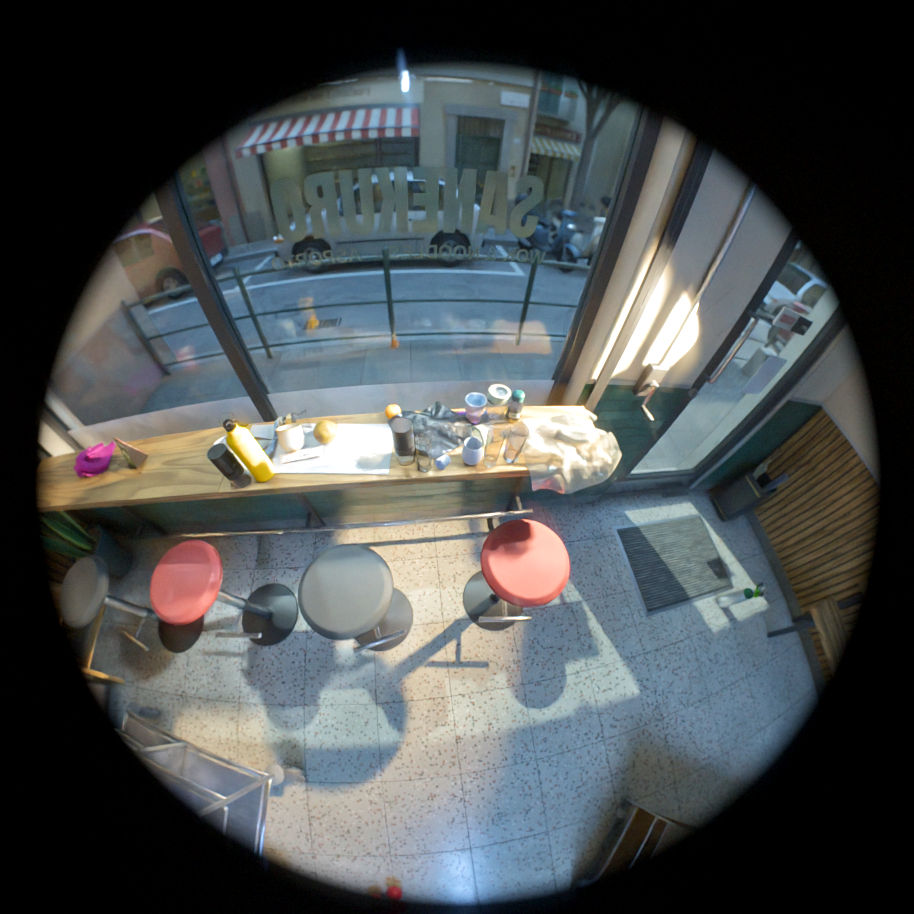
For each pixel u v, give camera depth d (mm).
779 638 1535
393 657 1485
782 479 1657
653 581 1792
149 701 1134
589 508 2092
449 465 962
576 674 1474
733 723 1252
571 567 1833
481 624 1602
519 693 1414
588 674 1473
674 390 1217
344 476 914
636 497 2173
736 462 1931
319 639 1500
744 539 2003
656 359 1063
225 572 1647
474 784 1151
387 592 972
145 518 1521
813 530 1508
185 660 1317
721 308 858
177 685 1229
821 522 1445
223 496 871
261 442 967
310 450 939
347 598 939
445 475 941
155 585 875
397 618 1585
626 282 810
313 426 1021
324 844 908
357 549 1042
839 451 1290
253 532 1540
